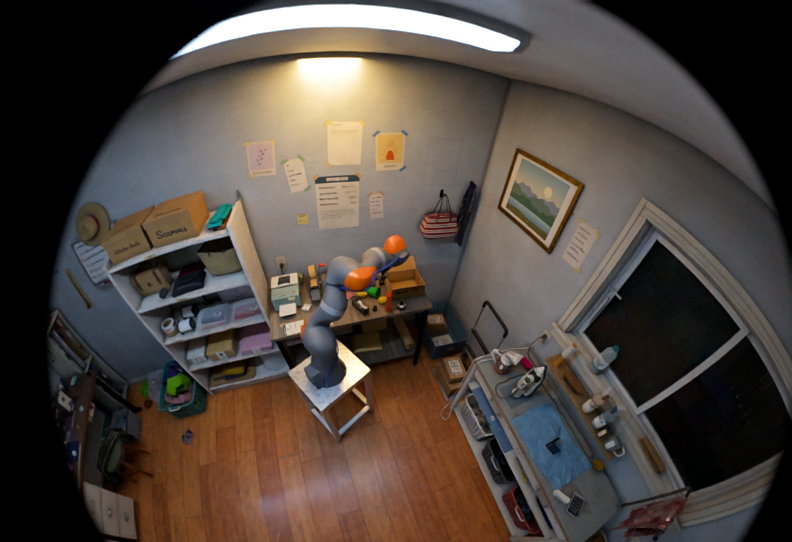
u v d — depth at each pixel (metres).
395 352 2.499
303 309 1.767
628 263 1.094
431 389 2.525
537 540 1.389
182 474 1.611
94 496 0.813
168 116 0.731
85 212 0.722
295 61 0.854
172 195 1.081
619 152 0.885
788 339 0.385
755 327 0.523
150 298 1.232
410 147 1.509
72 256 0.816
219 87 0.777
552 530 1.334
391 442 2.156
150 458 1.586
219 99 0.830
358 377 1.676
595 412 1.354
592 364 1.350
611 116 0.833
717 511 0.633
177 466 1.636
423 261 2.386
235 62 0.709
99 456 1.056
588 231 1.202
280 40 0.476
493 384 1.626
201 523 1.428
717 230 0.604
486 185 1.880
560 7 0.147
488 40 0.322
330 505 1.767
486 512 1.884
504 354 1.625
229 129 0.989
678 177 0.682
